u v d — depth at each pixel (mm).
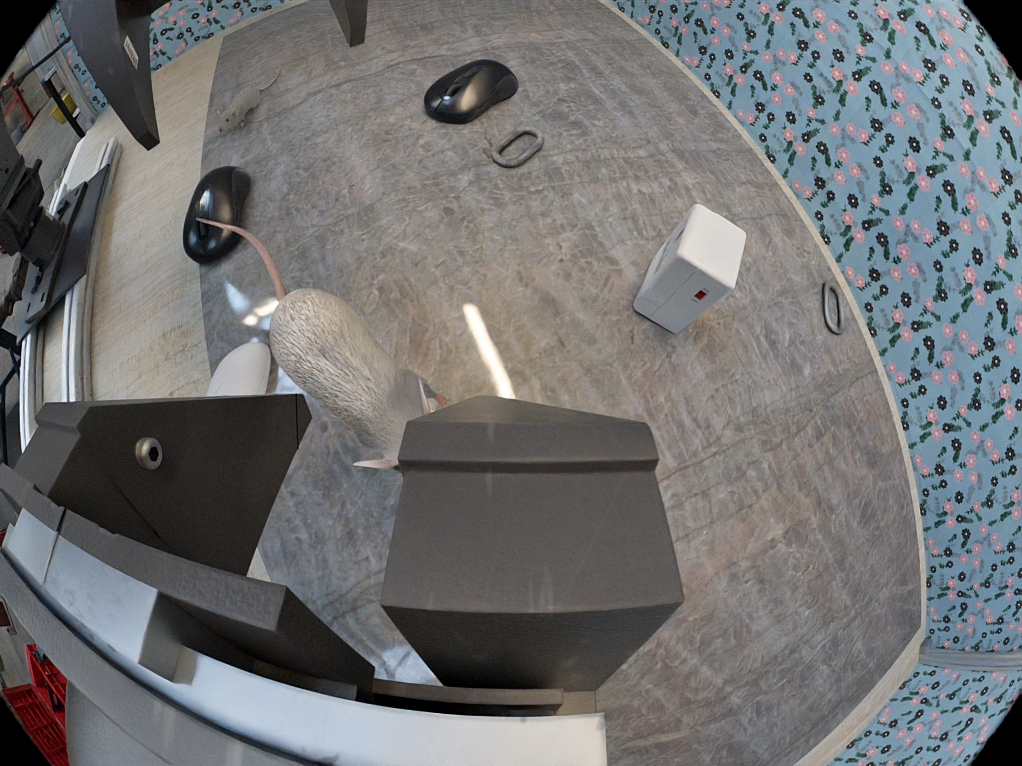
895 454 327
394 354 301
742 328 335
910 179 222
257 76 369
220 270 304
